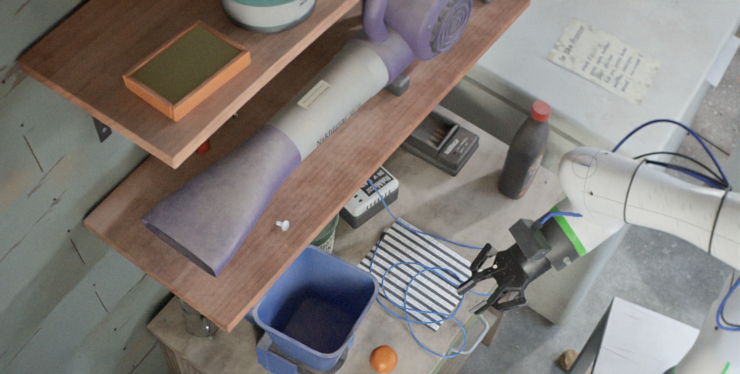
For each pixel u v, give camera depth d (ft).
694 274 8.581
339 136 4.473
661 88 6.115
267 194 4.035
